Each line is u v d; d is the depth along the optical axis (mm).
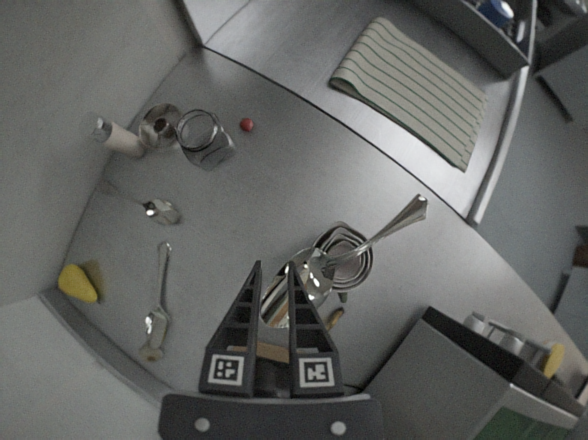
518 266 1422
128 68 338
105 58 278
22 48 138
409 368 368
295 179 445
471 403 216
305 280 206
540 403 185
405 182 452
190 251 437
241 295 149
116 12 233
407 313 451
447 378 281
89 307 427
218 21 418
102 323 428
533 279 1430
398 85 448
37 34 146
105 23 231
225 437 73
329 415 84
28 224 291
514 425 182
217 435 73
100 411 277
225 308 439
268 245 442
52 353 296
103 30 237
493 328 378
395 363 410
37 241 328
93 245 429
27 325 290
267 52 444
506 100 465
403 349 419
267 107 444
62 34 181
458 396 242
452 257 455
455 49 461
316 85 447
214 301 438
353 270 393
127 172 433
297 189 445
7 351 209
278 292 182
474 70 462
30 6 111
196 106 439
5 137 182
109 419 276
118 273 431
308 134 446
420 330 412
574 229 1459
